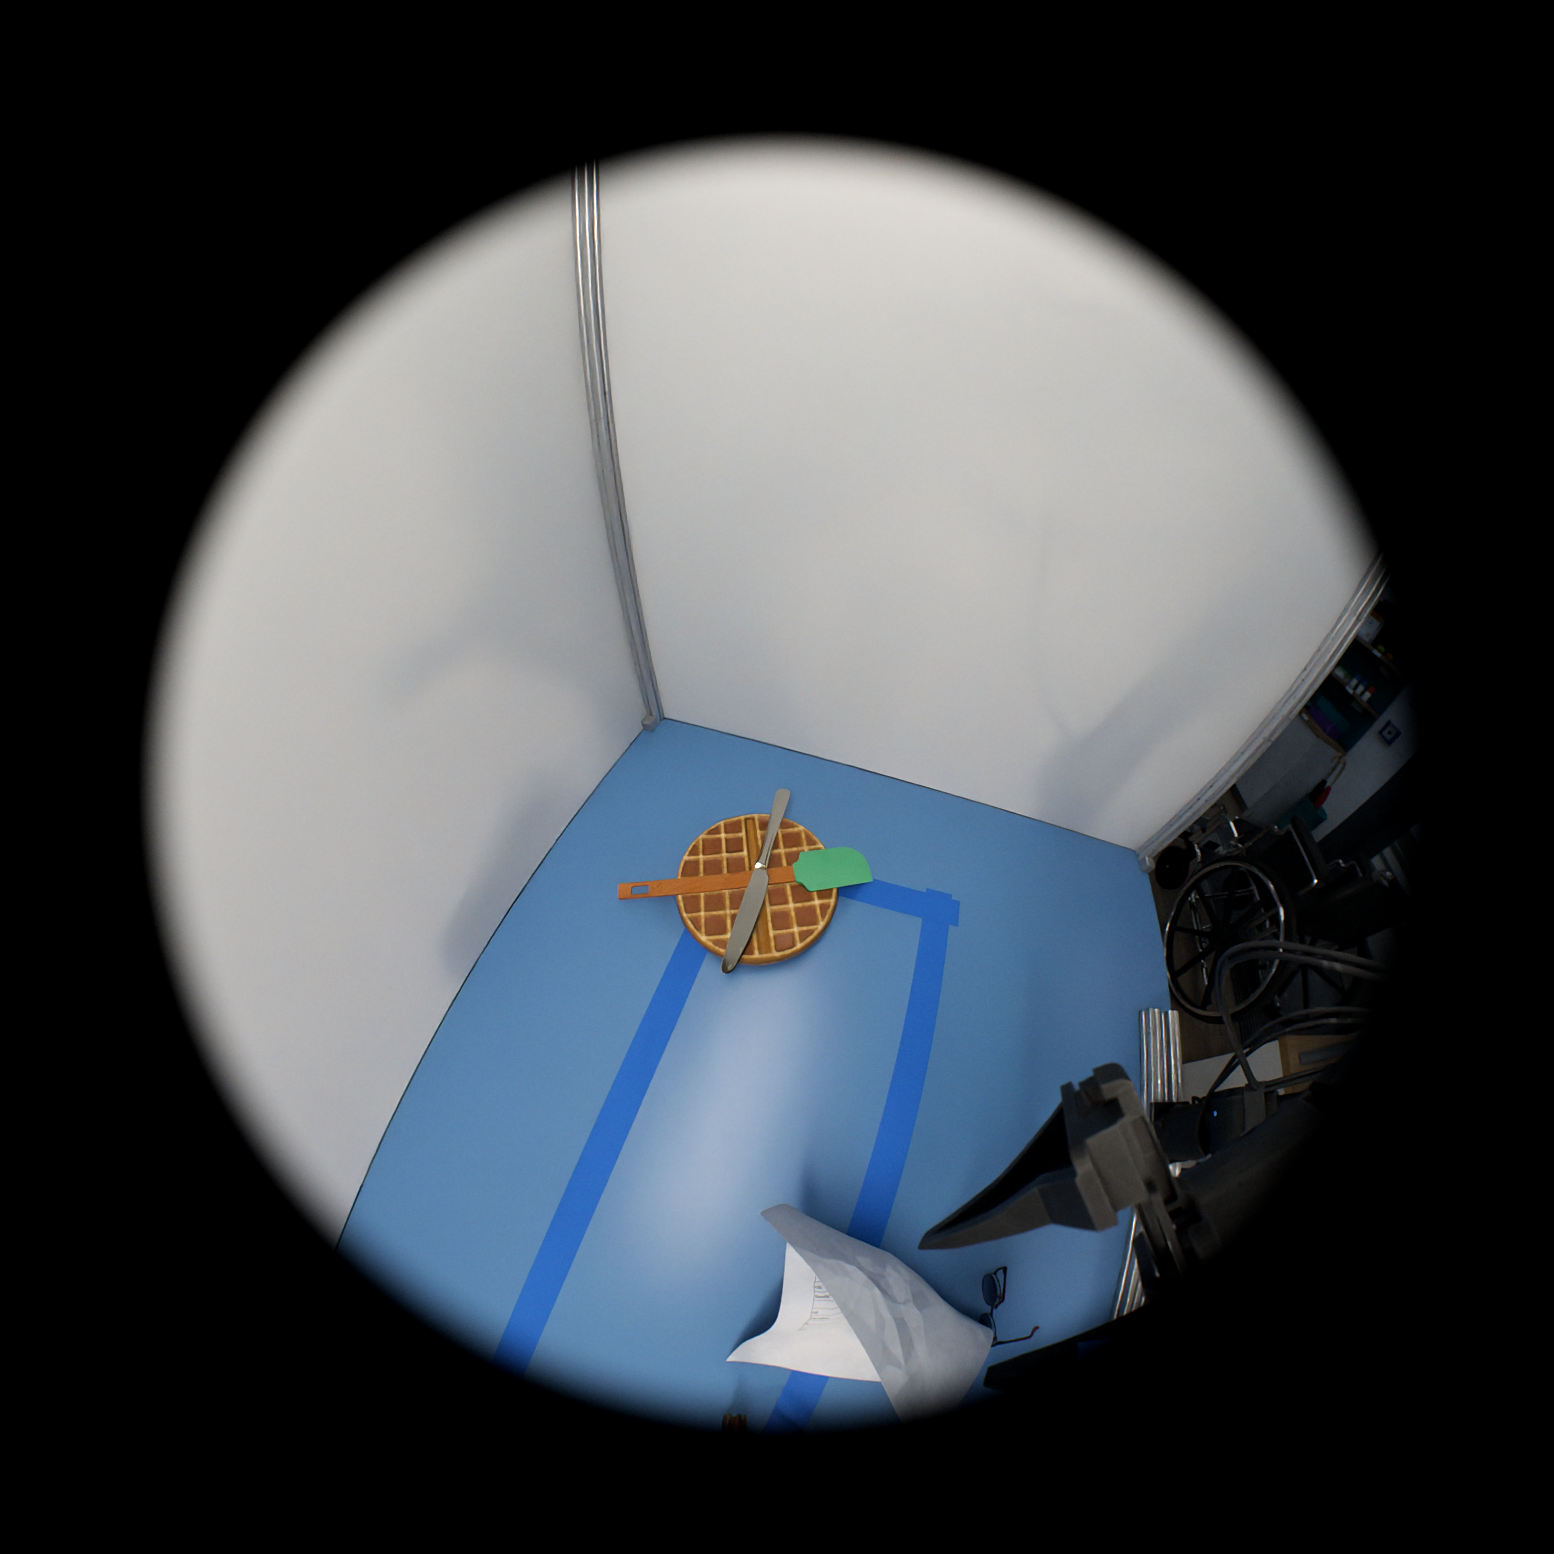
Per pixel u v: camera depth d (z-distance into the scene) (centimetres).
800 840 42.9
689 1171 23.3
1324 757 94.9
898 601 36.0
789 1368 10.4
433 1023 27.2
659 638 49.7
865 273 14.2
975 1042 31.2
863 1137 25.8
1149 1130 6.0
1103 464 18.9
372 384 8.7
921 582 33.6
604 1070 28.6
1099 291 8.9
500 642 29.5
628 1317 12.8
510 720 33.6
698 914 36.5
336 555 12.6
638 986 34.6
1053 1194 5.9
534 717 36.8
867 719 48.6
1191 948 102.4
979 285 12.4
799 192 9.2
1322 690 100.8
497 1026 29.5
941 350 17.6
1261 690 22.6
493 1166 20.1
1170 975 92.7
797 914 37.1
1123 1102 6.8
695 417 27.1
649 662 52.6
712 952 34.7
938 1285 15.4
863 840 47.3
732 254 14.3
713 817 48.9
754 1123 26.7
